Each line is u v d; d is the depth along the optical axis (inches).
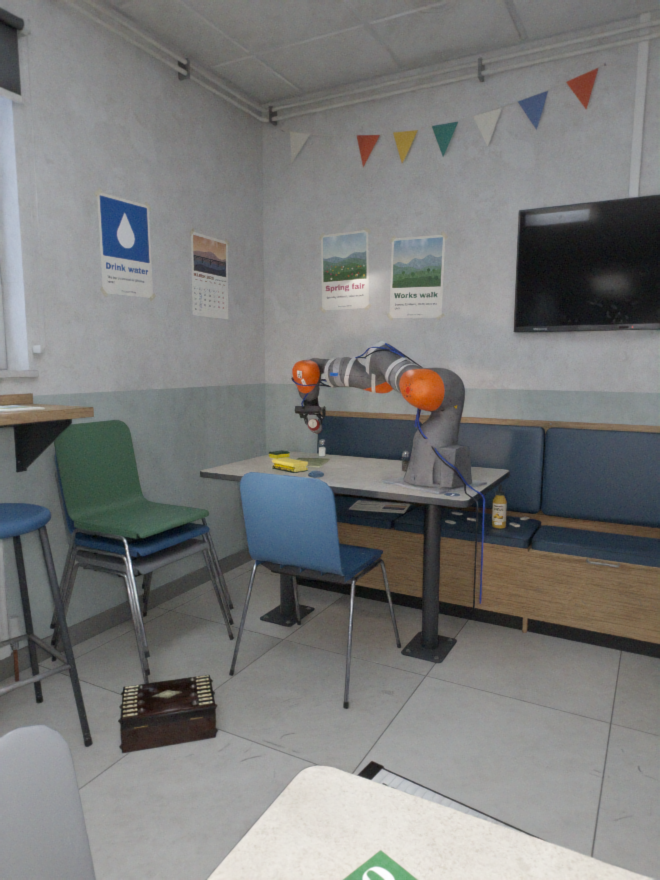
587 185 110.99
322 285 138.45
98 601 107.97
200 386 128.11
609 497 112.62
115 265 106.43
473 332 123.69
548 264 112.56
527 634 108.45
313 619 114.37
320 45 114.31
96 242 102.68
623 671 95.69
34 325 93.59
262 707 85.37
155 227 114.14
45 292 94.89
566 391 116.66
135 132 108.54
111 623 110.31
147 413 115.36
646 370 109.92
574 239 110.04
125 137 106.66
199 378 127.68
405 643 104.80
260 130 140.76
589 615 102.70
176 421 122.42
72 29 96.19
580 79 109.05
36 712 84.05
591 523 116.82
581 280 110.27
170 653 100.96
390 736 78.89
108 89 102.89
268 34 110.52
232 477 101.60
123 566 91.43
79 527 95.07
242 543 144.94
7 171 90.35
